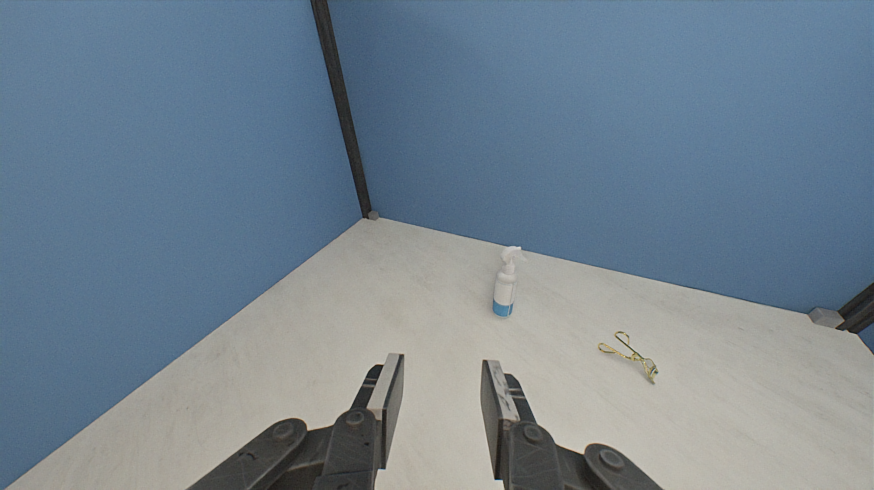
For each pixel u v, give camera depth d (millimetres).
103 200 440
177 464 428
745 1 399
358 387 510
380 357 558
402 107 743
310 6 672
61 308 426
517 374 512
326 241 898
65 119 390
